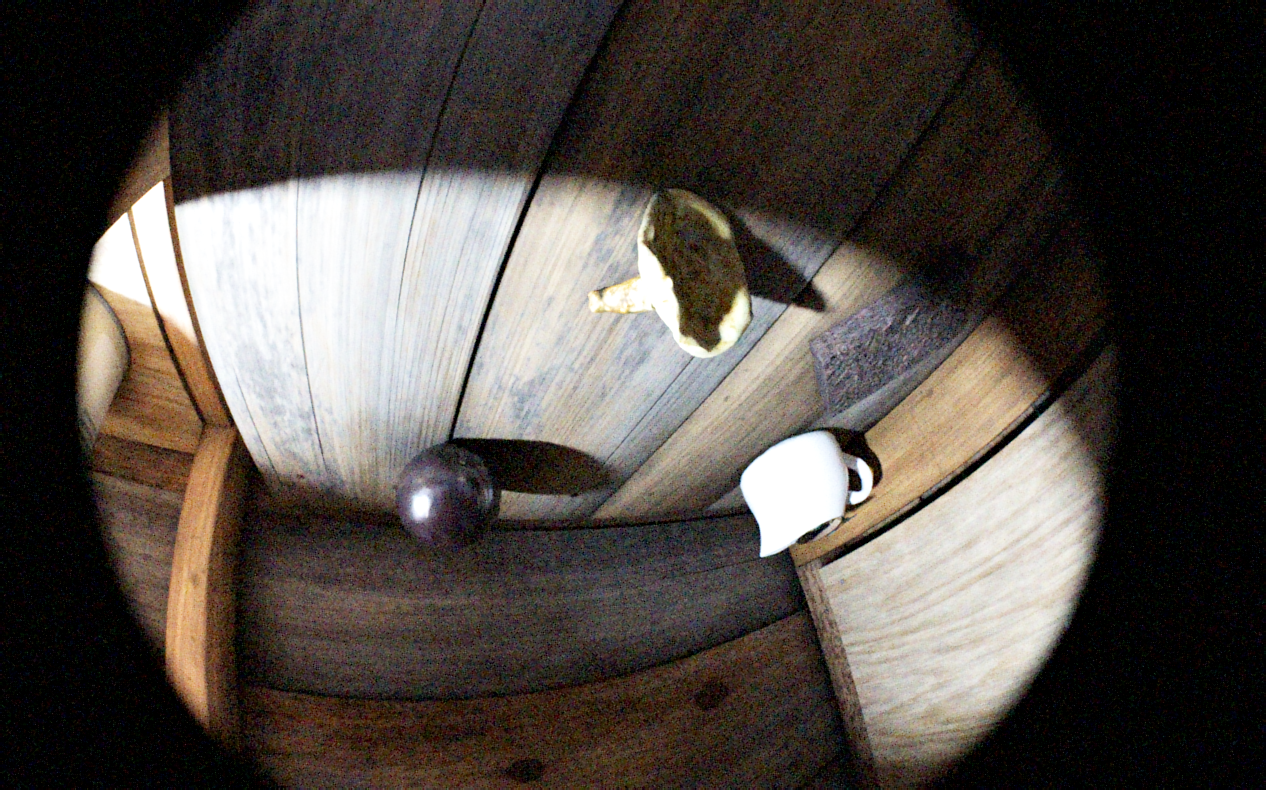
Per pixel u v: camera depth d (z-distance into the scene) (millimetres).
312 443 214
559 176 131
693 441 313
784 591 472
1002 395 260
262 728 147
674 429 291
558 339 197
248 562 230
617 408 254
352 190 112
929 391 343
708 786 257
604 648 340
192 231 92
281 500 263
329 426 206
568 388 228
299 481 245
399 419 216
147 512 185
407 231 132
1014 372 248
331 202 112
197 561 163
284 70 69
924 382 350
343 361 172
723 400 275
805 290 206
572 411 246
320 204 111
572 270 166
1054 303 203
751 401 285
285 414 188
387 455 242
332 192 109
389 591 288
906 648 300
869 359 243
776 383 274
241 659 177
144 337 143
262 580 229
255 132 80
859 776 275
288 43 62
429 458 215
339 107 87
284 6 52
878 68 101
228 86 62
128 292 117
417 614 287
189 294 147
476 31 83
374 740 192
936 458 326
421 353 182
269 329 143
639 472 337
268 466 222
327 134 93
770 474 347
